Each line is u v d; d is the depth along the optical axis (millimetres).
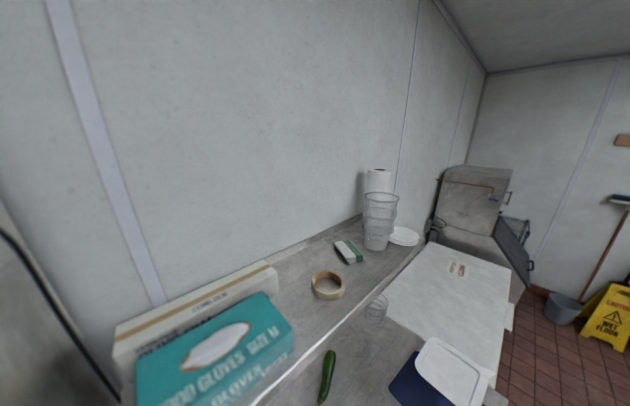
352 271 593
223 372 279
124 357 302
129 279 384
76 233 315
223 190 469
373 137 853
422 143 1271
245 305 397
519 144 2019
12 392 171
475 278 1327
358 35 634
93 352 338
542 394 1290
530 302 2071
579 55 1489
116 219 347
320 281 555
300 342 387
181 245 436
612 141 1543
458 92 1543
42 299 256
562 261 1954
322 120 625
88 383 293
